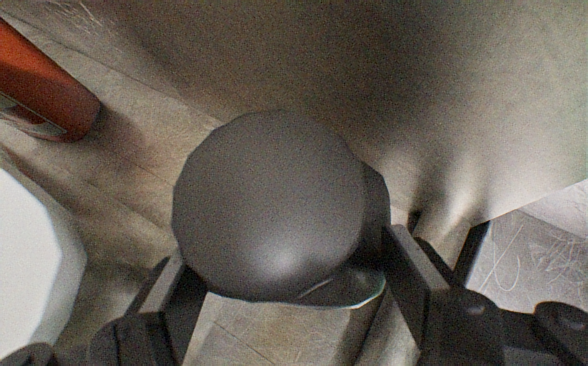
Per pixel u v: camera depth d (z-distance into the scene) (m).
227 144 0.103
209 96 0.293
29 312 0.079
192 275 0.101
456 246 0.231
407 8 0.109
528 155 0.141
